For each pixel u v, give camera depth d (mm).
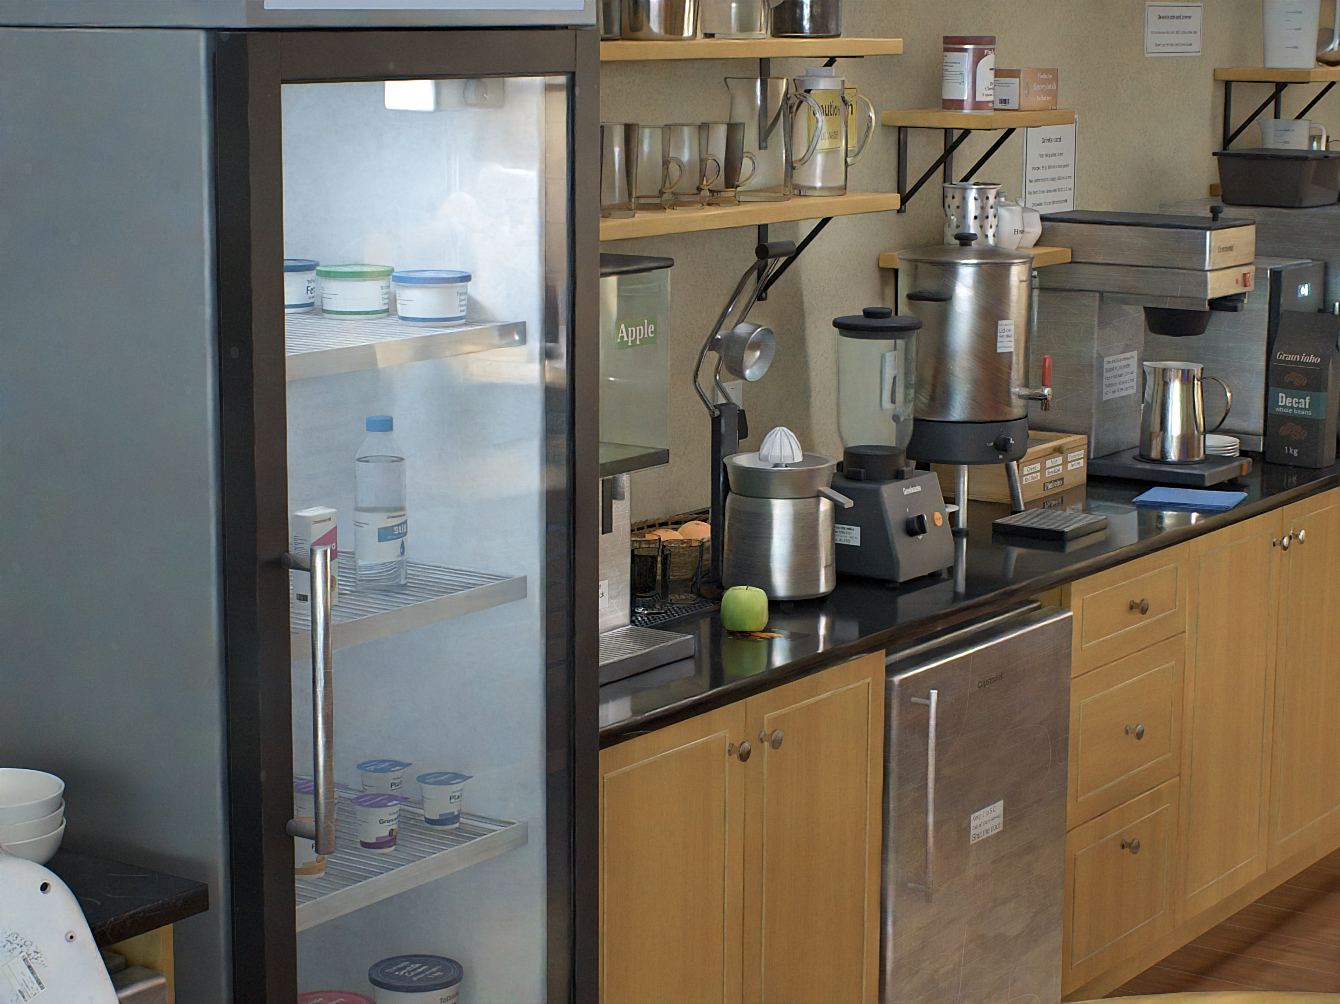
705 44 4423
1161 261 5439
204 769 3110
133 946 3028
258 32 2939
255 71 2941
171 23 2985
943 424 5020
